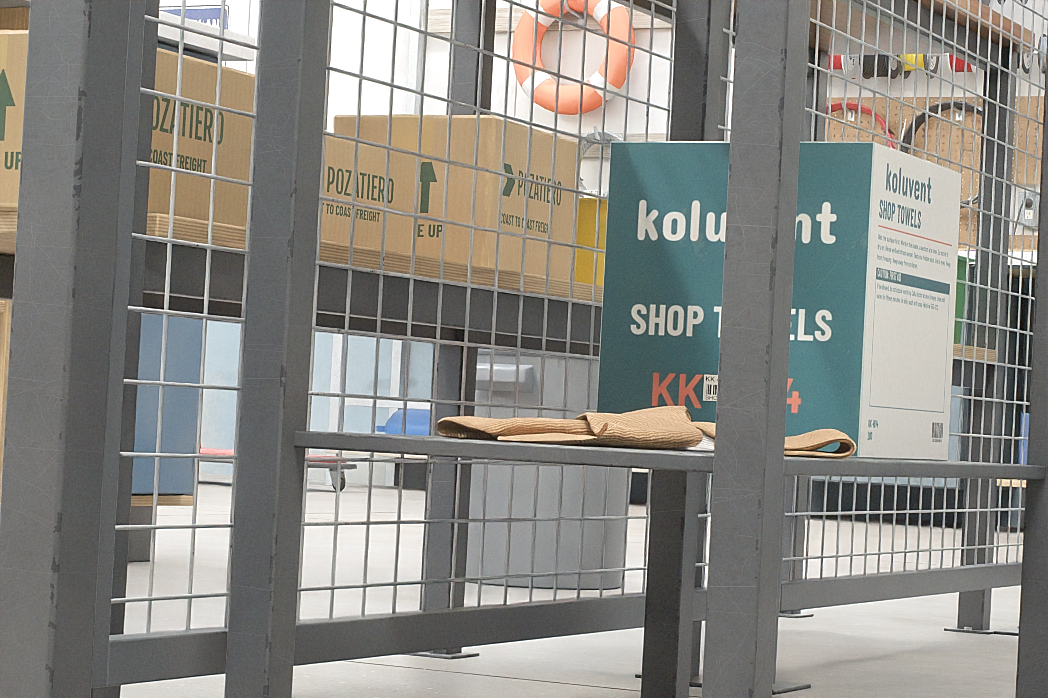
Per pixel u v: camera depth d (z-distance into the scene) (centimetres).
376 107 1045.3
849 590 316.9
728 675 170.0
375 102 1045.6
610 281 220.6
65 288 175.9
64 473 175.7
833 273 211.9
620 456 176.1
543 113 1012.5
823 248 212.4
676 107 252.2
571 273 249.3
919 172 221.1
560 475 248.8
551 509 445.0
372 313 232.2
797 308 213.1
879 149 212.0
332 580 212.3
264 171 187.4
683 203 218.0
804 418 212.4
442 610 228.4
